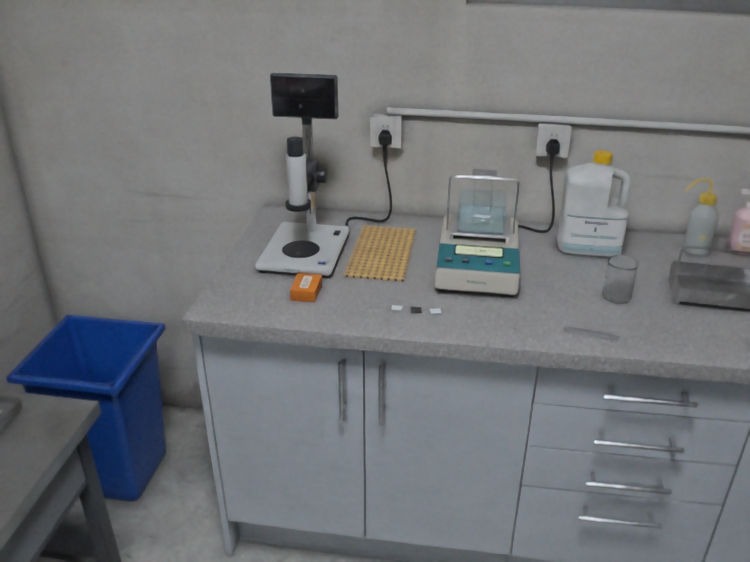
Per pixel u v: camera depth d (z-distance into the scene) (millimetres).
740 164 1916
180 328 2472
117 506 2224
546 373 1591
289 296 1710
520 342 1546
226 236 2264
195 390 2602
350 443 1779
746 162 1911
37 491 1403
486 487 1785
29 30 2024
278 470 1863
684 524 1752
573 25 1809
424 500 1839
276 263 1792
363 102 1988
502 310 1661
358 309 1661
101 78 2065
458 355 1554
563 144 1920
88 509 1712
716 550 1780
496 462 1740
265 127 2066
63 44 2031
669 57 1811
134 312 2468
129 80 2056
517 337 1563
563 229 1887
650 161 1950
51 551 2067
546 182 2023
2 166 2178
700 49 1790
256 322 1609
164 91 2057
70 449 1517
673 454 1650
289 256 1822
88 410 1596
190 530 2146
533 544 1860
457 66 1902
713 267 1761
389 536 1924
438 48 1887
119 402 2022
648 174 1968
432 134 2004
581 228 1863
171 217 2260
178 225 2270
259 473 1879
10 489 1383
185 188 2202
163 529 2148
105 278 2415
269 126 2063
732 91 1828
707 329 1594
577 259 1886
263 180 2150
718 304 1658
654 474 1688
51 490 1513
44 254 2404
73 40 2021
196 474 2351
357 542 2051
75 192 2267
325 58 1943
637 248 1945
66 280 2444
